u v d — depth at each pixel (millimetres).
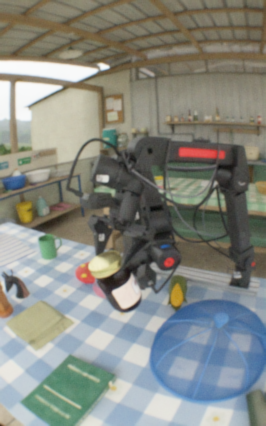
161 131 4311
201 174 3594
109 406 330
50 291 742
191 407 314
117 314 637
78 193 388
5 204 2937
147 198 597
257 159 3327
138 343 521
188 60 3576
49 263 933
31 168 3273
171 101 4019
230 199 567
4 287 739
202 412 296
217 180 585
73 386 357
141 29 2569
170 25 2421
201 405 315
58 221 3606
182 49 4515
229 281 707
